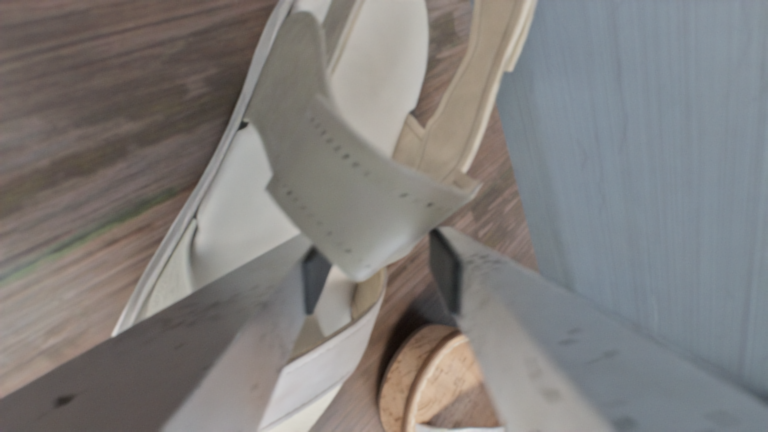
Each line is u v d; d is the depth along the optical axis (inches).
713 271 41.43
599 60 37.49
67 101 4.33
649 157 39.38
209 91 5.31
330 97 3.12
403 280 8.34
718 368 48.28
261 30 5.70
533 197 54.50
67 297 4.51
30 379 4.37
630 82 36.60
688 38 31.50
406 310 8.51
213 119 5.39
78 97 4.39
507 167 10.68
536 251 60.78
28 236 4.23
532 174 52.16
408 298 8.51
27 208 4.20
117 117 4.65
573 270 57.15
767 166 32.59
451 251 3.06
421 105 8.14
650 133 37.96
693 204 38.89
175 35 4.97
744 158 33.46
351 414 7.74
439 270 3.33
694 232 40.48
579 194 48.41
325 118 2.81
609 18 34.80
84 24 4.35
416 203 2.56
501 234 10.84
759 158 32.68
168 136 5.04
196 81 5.19
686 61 32.48
